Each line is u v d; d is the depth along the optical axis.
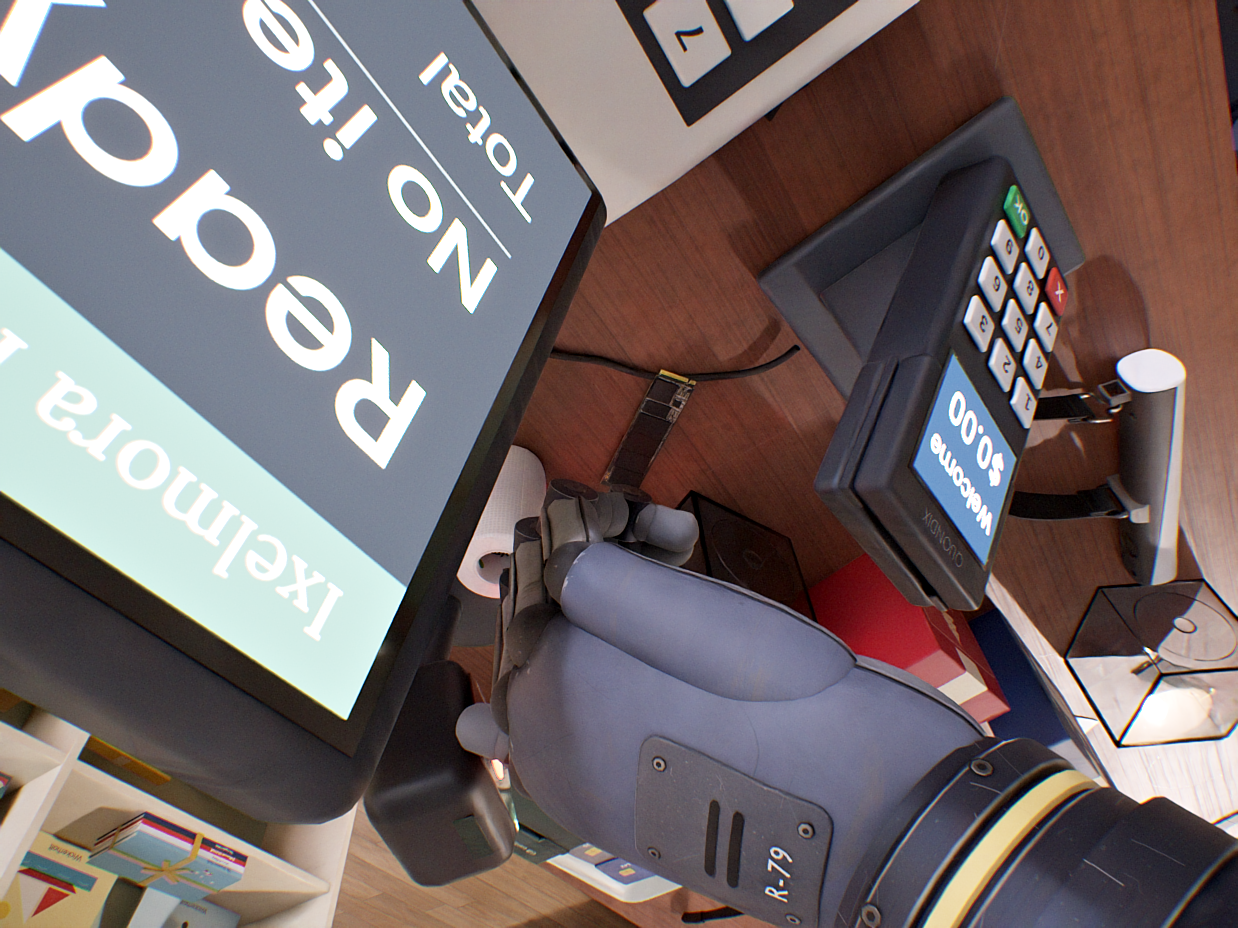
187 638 0.100
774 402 0.425
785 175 0.350
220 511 0.108
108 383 0.099
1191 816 0.120
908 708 0.142
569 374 0.408
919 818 0.125
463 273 0.164
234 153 0.123
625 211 0.302
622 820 0.168
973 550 0.286
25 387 0.091
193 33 0.122
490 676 0.557
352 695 0.118
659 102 0.278
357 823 2.417
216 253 0.117
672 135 0.285
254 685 0.106
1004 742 0.136
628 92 0.275
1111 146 0.349
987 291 0.295
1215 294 0.398
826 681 0.147
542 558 0.210
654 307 0.387
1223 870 0.109
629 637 0.162
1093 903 0.106
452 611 0.466
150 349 0.105
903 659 0.435
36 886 1.469
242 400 0.114
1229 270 0.390
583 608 0.167
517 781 0.198
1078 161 0.352
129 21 0.114
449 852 0.362
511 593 0.203
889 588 0.469
